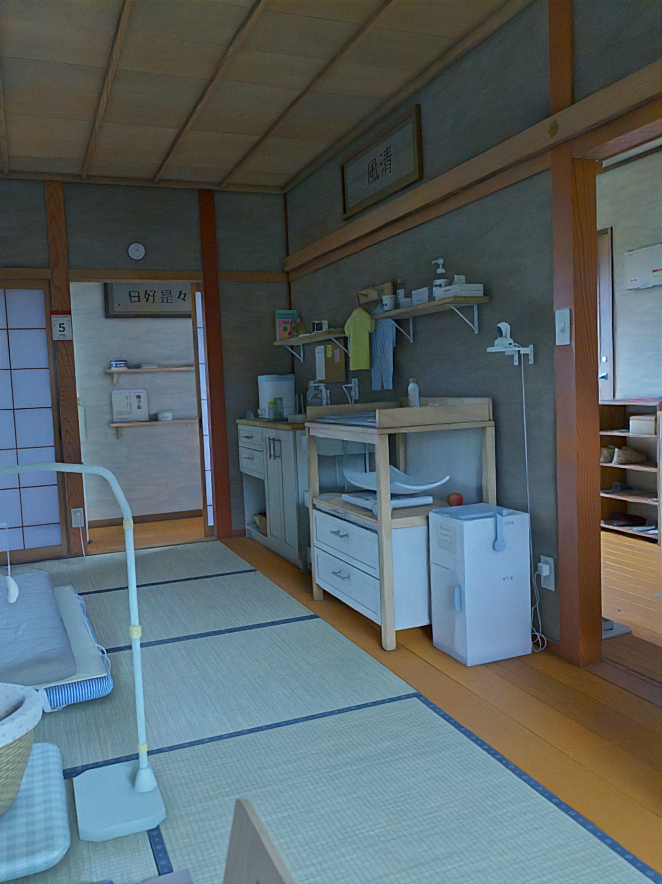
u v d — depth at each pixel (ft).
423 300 10.622
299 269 16.340
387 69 10.716
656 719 7.287
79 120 12.196
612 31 7.575
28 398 15.302
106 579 13.656
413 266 11.713
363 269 13.412
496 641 8.945
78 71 10.337
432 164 10.976
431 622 9.706
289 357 17.230
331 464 13.544
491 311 9.858
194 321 16.678
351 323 13.282
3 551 15.263
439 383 11.225
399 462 12.189
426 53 10.239
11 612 9.855
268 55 10.095
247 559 14.744
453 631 9.065
